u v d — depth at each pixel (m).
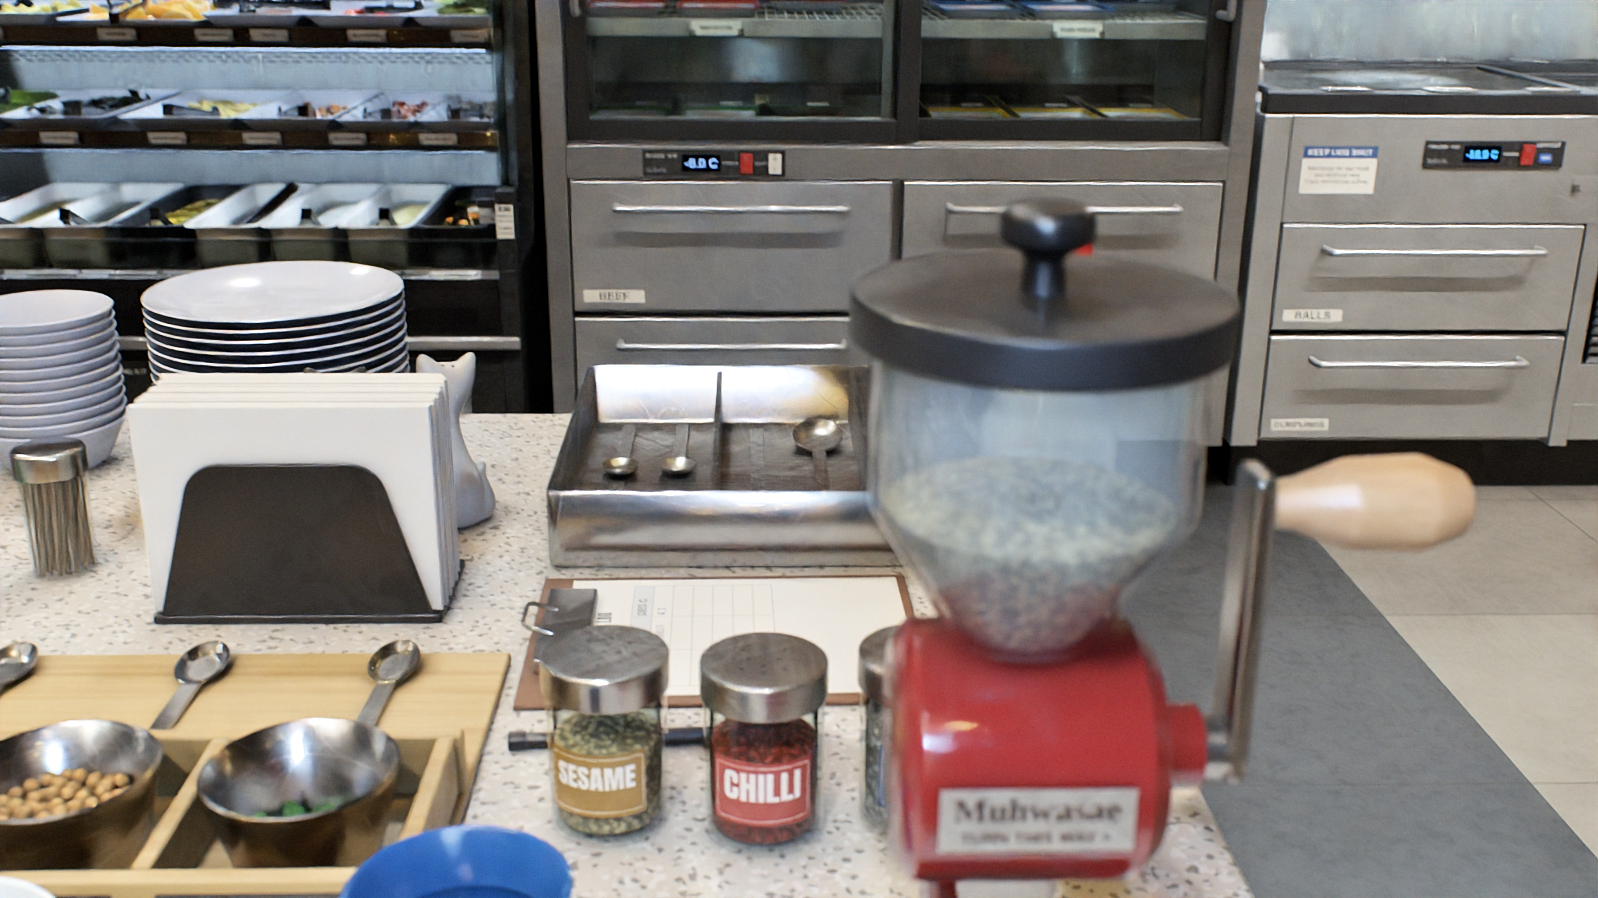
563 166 3.289
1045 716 0.400
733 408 1.197
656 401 1.194
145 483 0.849
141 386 3.394
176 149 3.477
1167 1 3.689
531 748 0.746
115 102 3.796
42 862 0.609
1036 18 3.405
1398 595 3.073
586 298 3.384
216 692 0.787
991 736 0.398
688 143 3.316
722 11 3.335
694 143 3.317
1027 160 3.313
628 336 3.415
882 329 0.368
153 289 1.064
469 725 0.758
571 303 3.388
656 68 3.872
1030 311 0.370
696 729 0.753
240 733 0.690
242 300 1.081
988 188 3.330
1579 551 3.289
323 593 0.868
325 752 0.674
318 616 0.873
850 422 1.174
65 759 0.669
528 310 3.500
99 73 3.916
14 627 0.868
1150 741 0.399
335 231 3.466
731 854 0.668
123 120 3.617
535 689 0.799
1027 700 0.401
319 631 0.866
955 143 3.339
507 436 1.180
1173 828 0.690
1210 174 3.334
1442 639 2.891
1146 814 0.399
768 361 3.442
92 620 0.877
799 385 1.193
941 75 3.898
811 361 3.445
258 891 0.590
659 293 3.385
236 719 0.762
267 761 0.665
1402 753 2.503
